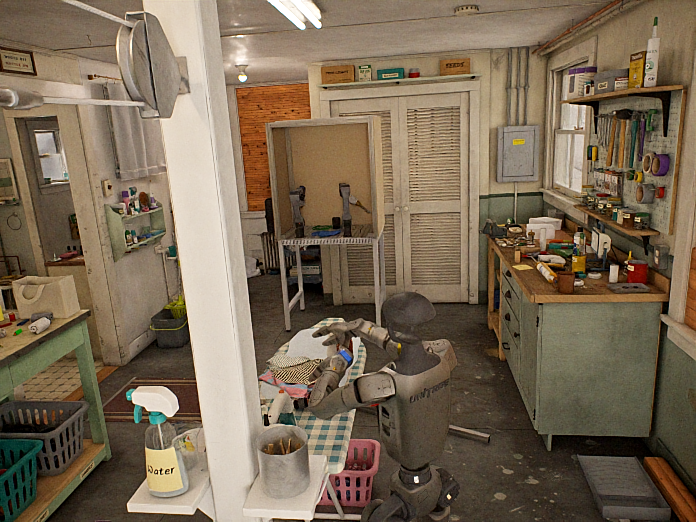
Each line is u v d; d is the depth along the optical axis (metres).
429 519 1.598
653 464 2.486
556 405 2.709
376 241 4.309
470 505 2.417
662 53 2.499
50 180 5.477
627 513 2.277
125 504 2.562
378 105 4.761
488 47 4.460
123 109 4.095
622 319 2.552
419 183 4.891
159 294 4.778
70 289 2.654
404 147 4.825
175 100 0.827
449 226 4.965
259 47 3.770
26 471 2.381
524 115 4.670
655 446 2.675
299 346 2.152
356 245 5.121
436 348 1.474
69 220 5.791
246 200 6.660
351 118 4.081
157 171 4.607
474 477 2.606
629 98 2.832
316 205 4.922
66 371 4.112
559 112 4.510
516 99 4.661
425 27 3.379
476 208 4.859
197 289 0.979
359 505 2.448
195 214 0.942
